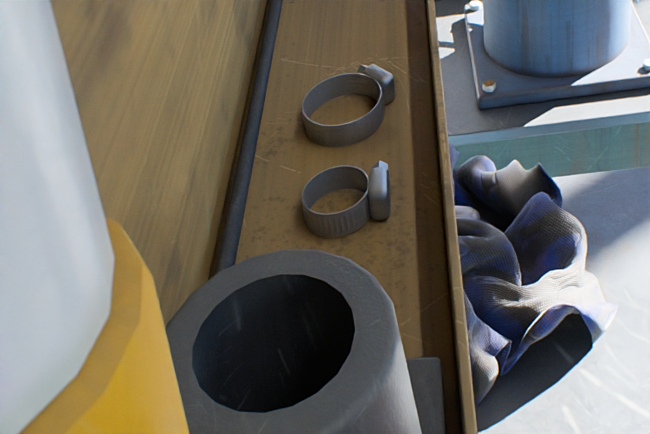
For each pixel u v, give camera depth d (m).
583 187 0.760
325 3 0.541
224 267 0.352
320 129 0.423
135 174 0.287
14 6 0.064
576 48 1.058
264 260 0.263
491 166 0.742
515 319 0.617
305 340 0.267
